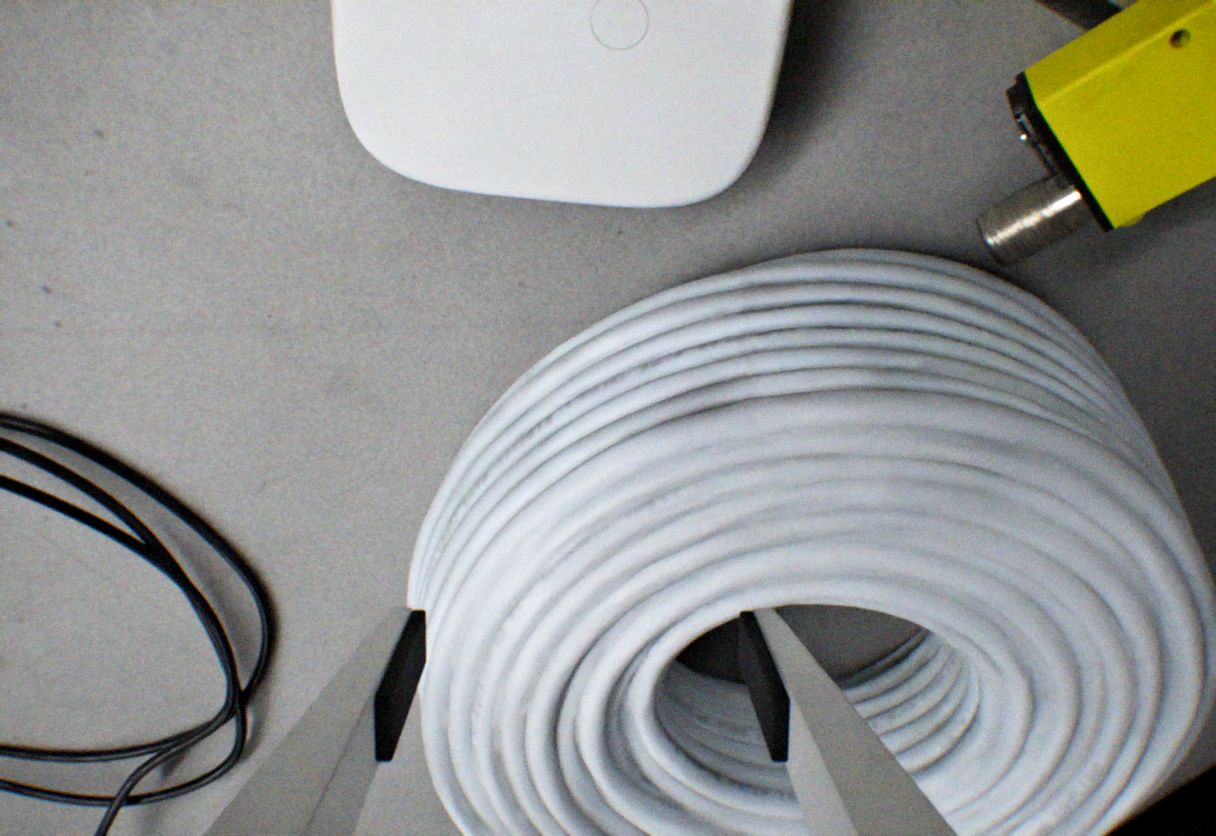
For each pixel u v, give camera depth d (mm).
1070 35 215
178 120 225
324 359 257
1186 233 238
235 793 347
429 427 268
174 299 248
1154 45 196
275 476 276
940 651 273
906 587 222
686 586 221
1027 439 202
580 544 216
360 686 141
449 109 202
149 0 211
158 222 237
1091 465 206
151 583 297
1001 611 222
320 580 296
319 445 271
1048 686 238
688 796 264
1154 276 244
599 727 242
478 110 202
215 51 217
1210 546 288
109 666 315
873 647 310
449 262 243
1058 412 210
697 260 242
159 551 283
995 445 202
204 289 247
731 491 207
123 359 257
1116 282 245
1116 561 218
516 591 222
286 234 239
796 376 205
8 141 227
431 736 246
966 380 207
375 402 264
